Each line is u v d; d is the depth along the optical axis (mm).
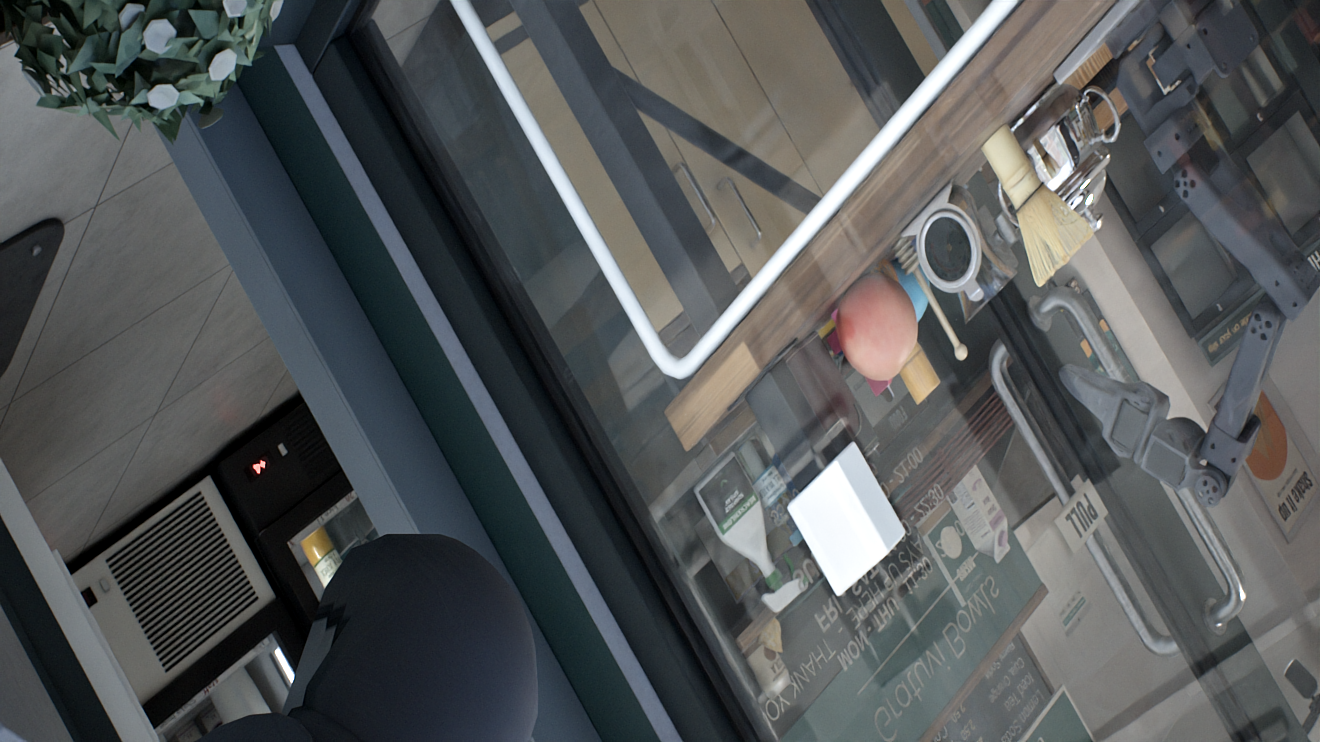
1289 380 8028
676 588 1813
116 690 3086
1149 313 7779
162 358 4305
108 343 3939
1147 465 1743
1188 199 1652
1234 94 7522
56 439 4168
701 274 1886
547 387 1816
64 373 3873
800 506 1825
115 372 4123
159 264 3805
